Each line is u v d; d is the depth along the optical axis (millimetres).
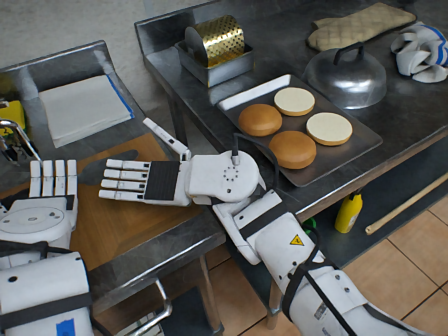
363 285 1404
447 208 1651
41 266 340
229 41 953
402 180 1472
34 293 318
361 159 683
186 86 899
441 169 1505
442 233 1556
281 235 448
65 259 355
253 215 476
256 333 1293
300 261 417
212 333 1080
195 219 623
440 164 1526
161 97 1196
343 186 640
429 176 1480
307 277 385
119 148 765
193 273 669
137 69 1077
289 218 465
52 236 381
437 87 844
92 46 924
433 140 751
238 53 910
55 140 794
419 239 1540
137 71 1081
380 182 1470
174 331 1089
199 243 591
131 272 556
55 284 330
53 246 389
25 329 304
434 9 1163
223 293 1408
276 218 460
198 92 877
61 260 353
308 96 806
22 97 910
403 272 1435
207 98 857
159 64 987
